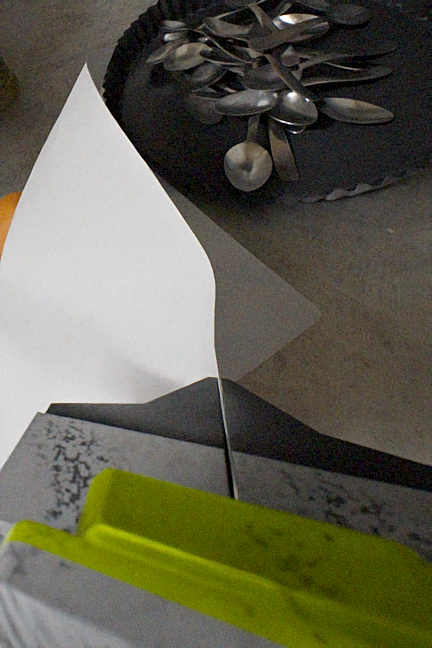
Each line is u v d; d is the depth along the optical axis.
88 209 0.210
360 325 0.228
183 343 0.151
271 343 0.235
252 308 0.251
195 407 0.088
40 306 0.217
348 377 0.219
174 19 0.420
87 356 0.188
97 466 0.065
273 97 0.293
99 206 0.205
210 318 0.137
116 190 0.198
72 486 0.061
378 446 0.201
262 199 0.284
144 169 0.188
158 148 0.349
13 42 0.547
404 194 0.250
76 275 0.205
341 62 0.303
